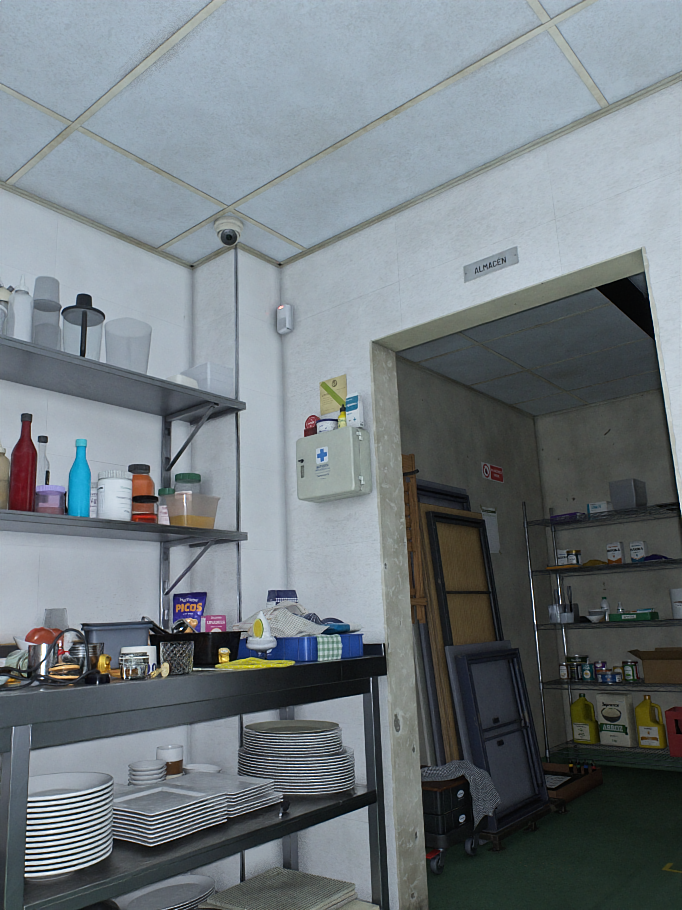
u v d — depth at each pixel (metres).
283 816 1.975
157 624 2.575
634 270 2.158
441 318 2.455
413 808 2.351
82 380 2.319
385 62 1.943
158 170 2.361
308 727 2.386
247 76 1.973
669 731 4.245
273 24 1.802
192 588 2.707
